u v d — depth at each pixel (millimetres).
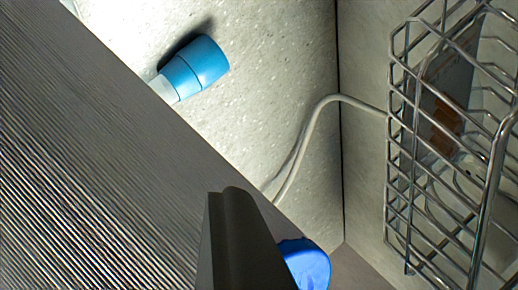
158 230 456
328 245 1266
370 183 1123
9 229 470
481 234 642
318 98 1016
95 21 712
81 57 520
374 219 1178
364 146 1075
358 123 1052
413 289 1220
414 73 587
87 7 698
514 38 755
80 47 527
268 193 1063
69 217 463
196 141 507
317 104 998
